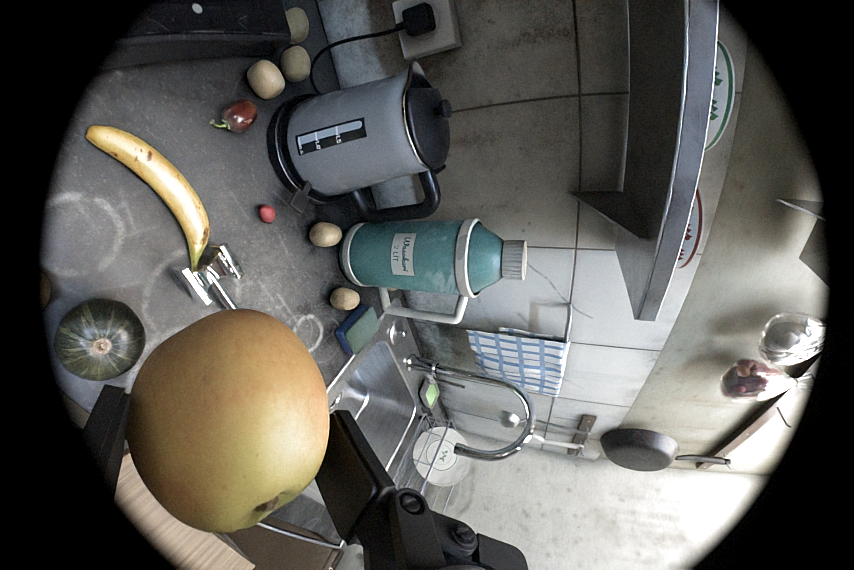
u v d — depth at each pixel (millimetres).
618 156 337
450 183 470
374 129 281
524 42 300
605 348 542
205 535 280
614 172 351
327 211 443
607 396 627
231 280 300
